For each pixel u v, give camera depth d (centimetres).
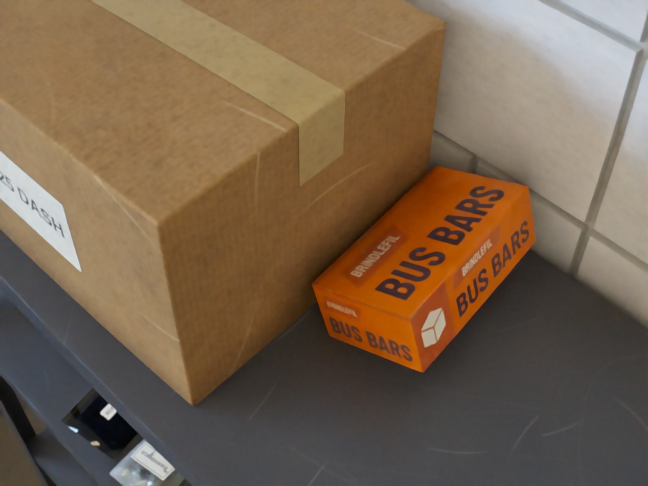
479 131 79.4
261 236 63.6
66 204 63.4
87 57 64.7
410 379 71.7
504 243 72.9
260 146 57.9
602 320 75.5
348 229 73.9
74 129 59.2
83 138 58.6
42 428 262.3
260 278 66.8
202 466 66.3
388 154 72.3
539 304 76.7
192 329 63.0
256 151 57.6
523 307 76.5
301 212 66.2
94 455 106.8
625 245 73.5
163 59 64.4
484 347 73.7
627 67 63.0
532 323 75.3
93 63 64.2
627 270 74.9
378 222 75.5
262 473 65.9
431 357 68.4
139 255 58.4
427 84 71.0
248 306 67.7
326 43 65.6
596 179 71.9
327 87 61.9
